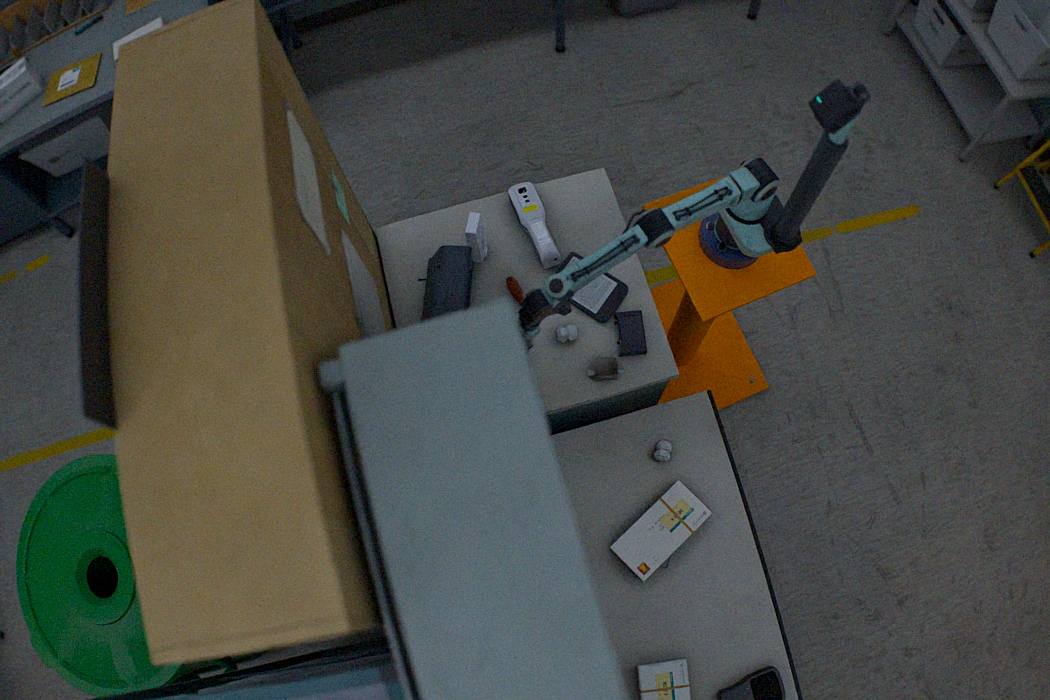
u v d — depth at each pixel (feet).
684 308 7.082
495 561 2.548
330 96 10.093
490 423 2.697
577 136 9.641
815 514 8.012
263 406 2.511
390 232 5.815
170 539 2.379
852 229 9.061
